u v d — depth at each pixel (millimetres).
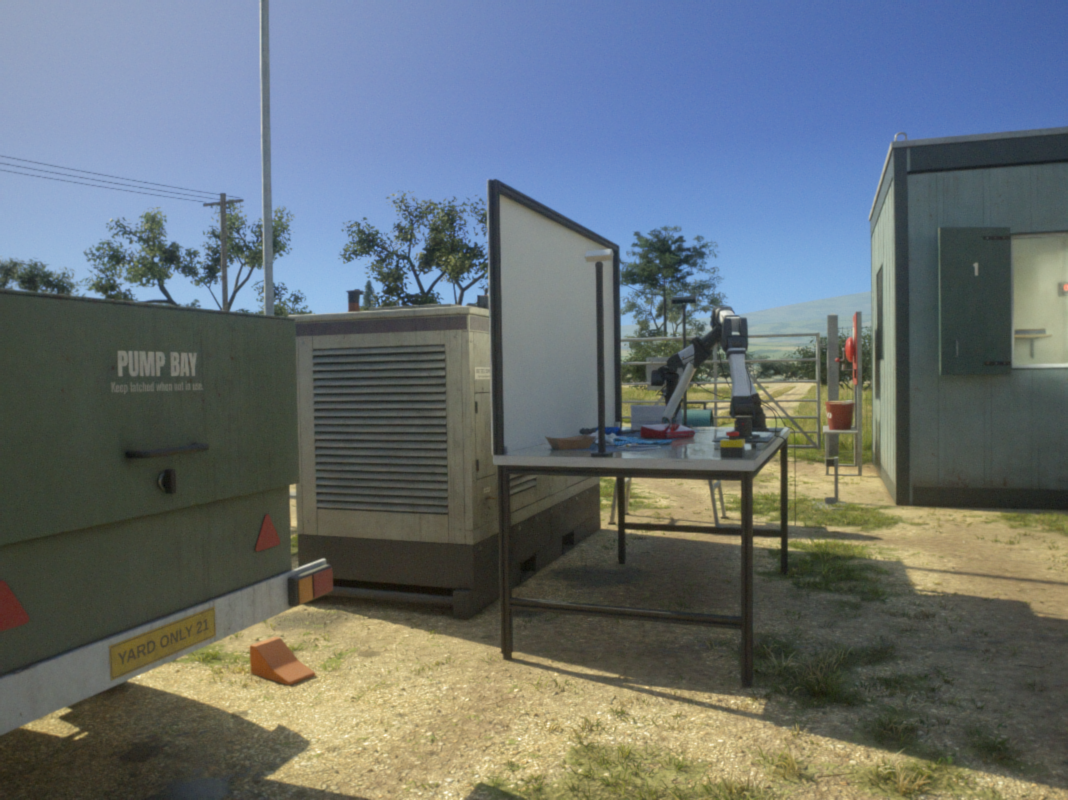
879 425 7650
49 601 1448
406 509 3411
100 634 1554
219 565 1874
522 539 3858
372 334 3440
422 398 3366
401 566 3434
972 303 5537
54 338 1440
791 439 11134
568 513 4554
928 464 5816
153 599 1683
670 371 3496
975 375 5691
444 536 3361
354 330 3468
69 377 1470
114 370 1567
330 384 3513
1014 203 5564
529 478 3940
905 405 5849
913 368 5828
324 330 3518
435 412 3356
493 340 2779
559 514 4399
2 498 1342
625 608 2675
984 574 3821
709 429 3913
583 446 2974
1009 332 5545
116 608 1592
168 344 1701
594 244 3910
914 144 5749
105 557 1569
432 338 3346
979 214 5642
